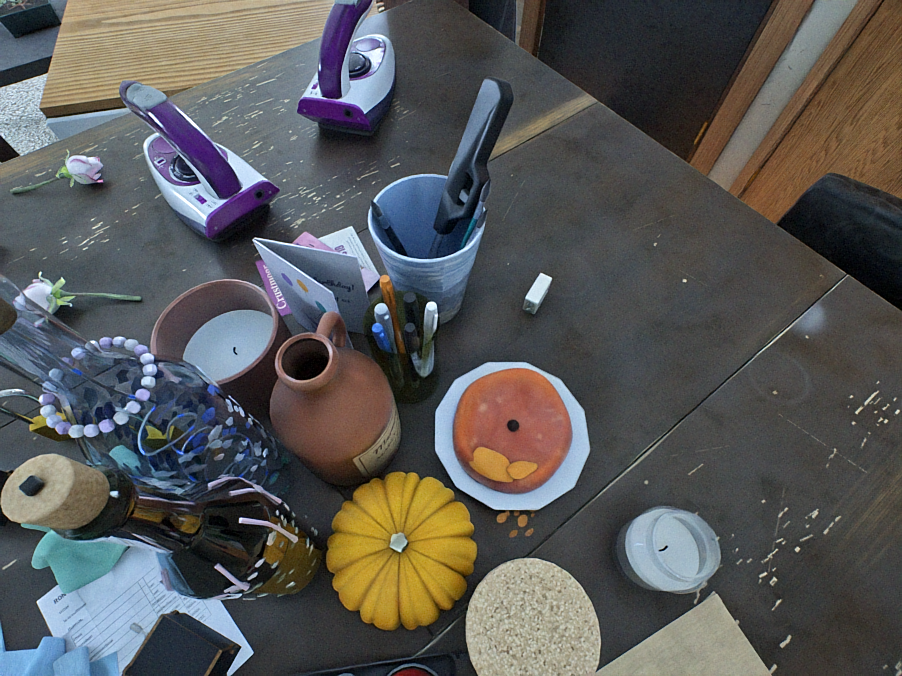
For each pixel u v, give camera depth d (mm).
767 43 1409
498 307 588
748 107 1552
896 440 506
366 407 391
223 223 590
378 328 399
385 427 416
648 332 571
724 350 559
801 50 1361
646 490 482
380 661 414
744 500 477
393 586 383
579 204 670
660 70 1746
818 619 428
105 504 190
